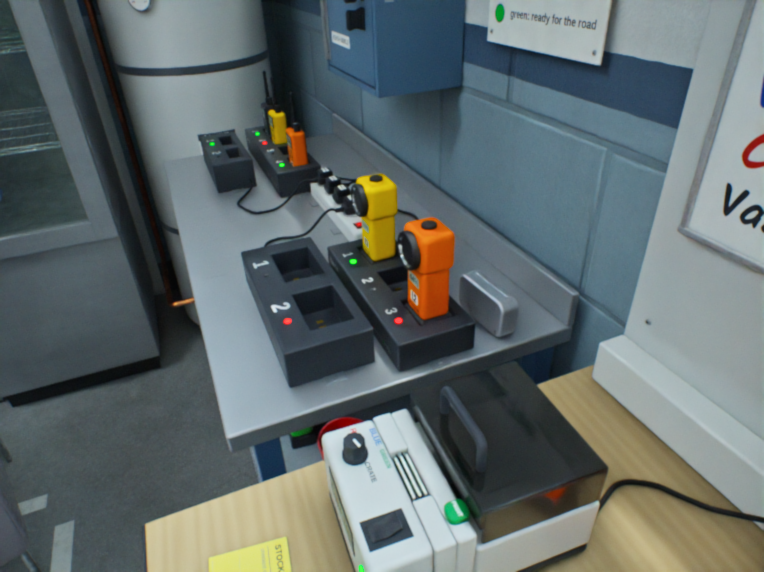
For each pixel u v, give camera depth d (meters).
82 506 1.574
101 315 1.833
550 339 0.803
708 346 0.577
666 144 0.608
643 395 0.629
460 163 1.049
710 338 0.572
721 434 0.548
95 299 1.797
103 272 1.763
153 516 1.536
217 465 1.678
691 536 0.523
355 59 0.979
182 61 1.603
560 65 0.733
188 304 2.165
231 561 0.518
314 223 1.068
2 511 1.069
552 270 0.864
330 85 1.684
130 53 1.615
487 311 0.789
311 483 0.592
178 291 2.538
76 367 1.891
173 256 2.058
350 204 1.060
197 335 2.245
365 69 0.946
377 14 0.855
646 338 0.657
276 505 0.571
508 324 0.772
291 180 1.245
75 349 1.856
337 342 0.711
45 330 1.783
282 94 2.303
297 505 0.570
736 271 0.526
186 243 1.085
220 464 1.681
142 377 2.038
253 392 0.716
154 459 1.708
